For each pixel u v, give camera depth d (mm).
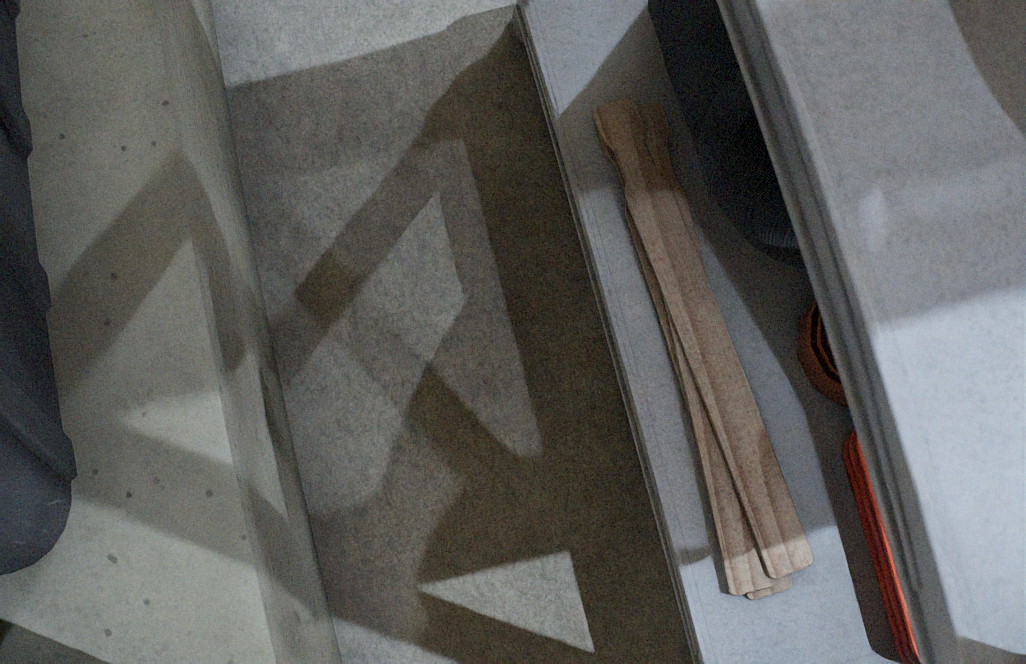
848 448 748
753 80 413
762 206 698
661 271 778
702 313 771
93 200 591
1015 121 380
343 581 835
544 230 907
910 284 364
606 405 874
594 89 824
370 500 851
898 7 389
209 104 793
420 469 858
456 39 947
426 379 875
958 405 354
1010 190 373
